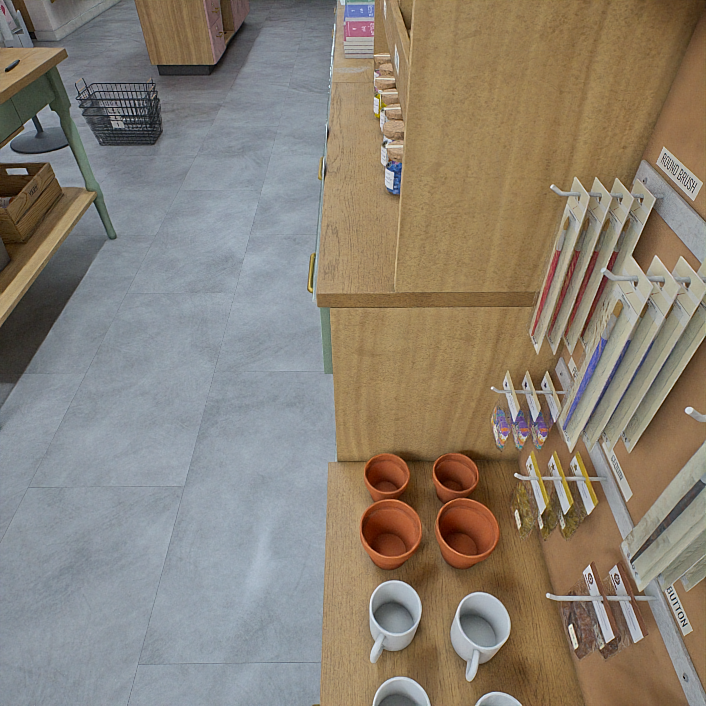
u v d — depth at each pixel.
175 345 1.909
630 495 0.639
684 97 0.531
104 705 1.102
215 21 4.131
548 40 0.520
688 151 0.525
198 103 3.760
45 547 1.353
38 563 1.322
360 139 1.158
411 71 0.539
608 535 0.696
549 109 0.569
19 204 1.909
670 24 0.511
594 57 0.532
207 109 3.672
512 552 0.939
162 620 1.224
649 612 0.601
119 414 1.674
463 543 0.945
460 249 0.701
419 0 0.494
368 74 1.500
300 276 2.222
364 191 0.980
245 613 1.236
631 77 0.546
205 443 1.592
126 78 4.177
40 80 1.864
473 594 0.795
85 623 1.219
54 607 1.245
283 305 2.079
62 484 1.488
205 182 2.857
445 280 0.739
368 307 0.776
